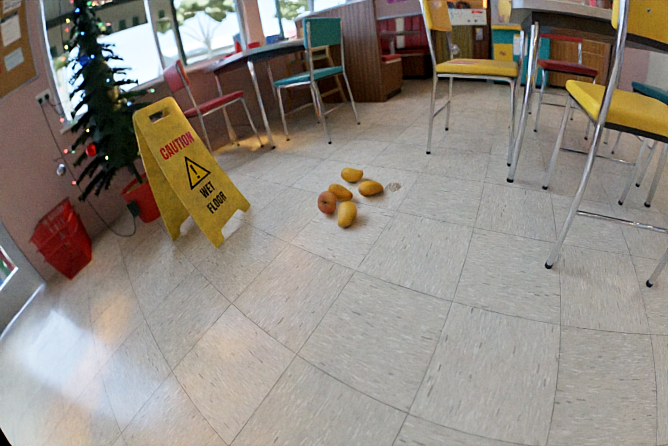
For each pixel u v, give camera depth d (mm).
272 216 966
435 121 1733
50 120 530
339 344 504
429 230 810
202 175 818
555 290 536
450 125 1636
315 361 466
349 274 688
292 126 2089
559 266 597
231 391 379
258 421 329
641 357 298
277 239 842
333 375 437
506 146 1286
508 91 2492
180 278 679
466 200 922
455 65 974
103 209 1009
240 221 956
